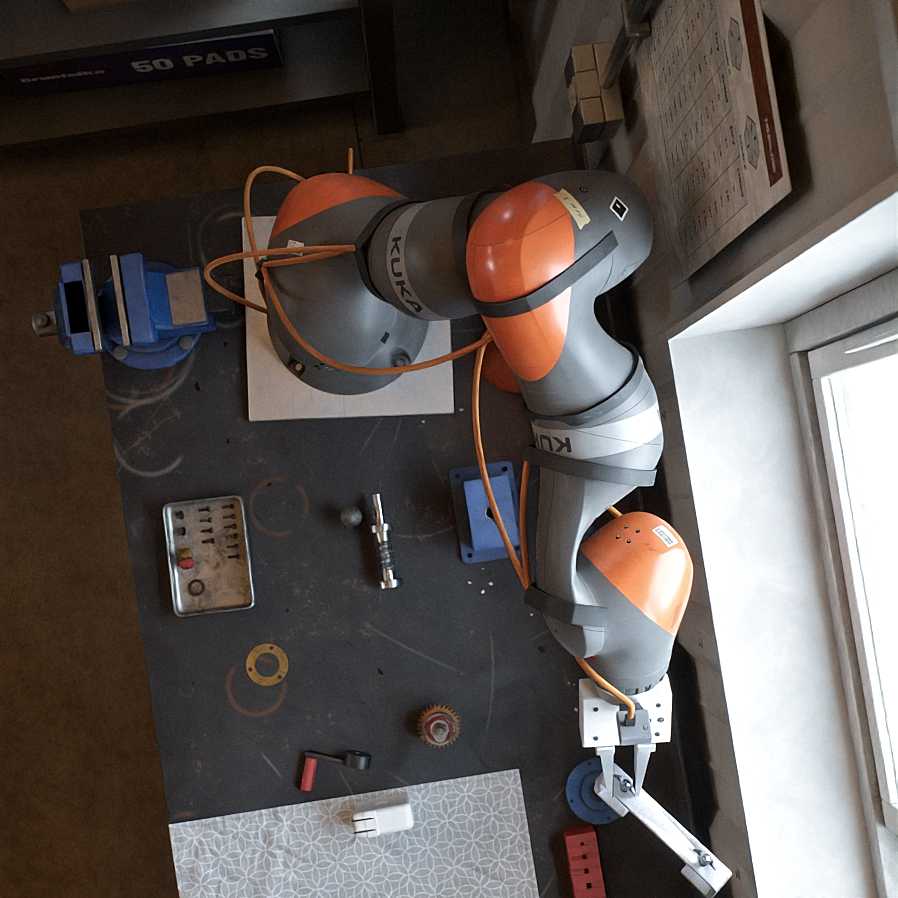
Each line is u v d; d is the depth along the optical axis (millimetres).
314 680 2200
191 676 2197
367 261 1675
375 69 2618
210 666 2198
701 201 1521
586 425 1503
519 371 1506
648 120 1736
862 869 1786
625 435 1511
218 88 2763
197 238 2221
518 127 3103
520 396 2221
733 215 1393
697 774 2257
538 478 2217
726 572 1796
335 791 2195
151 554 2203
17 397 3065
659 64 1624
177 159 3089
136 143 3088
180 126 3091
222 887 2186
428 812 2195
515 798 2198
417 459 2215
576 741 2204
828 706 1792
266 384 2198
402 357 2190
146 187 3085
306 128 3096
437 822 2194
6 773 3037
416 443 2215
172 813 2189
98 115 2757
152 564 2202
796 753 1790
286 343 1819
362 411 2199
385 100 2828
